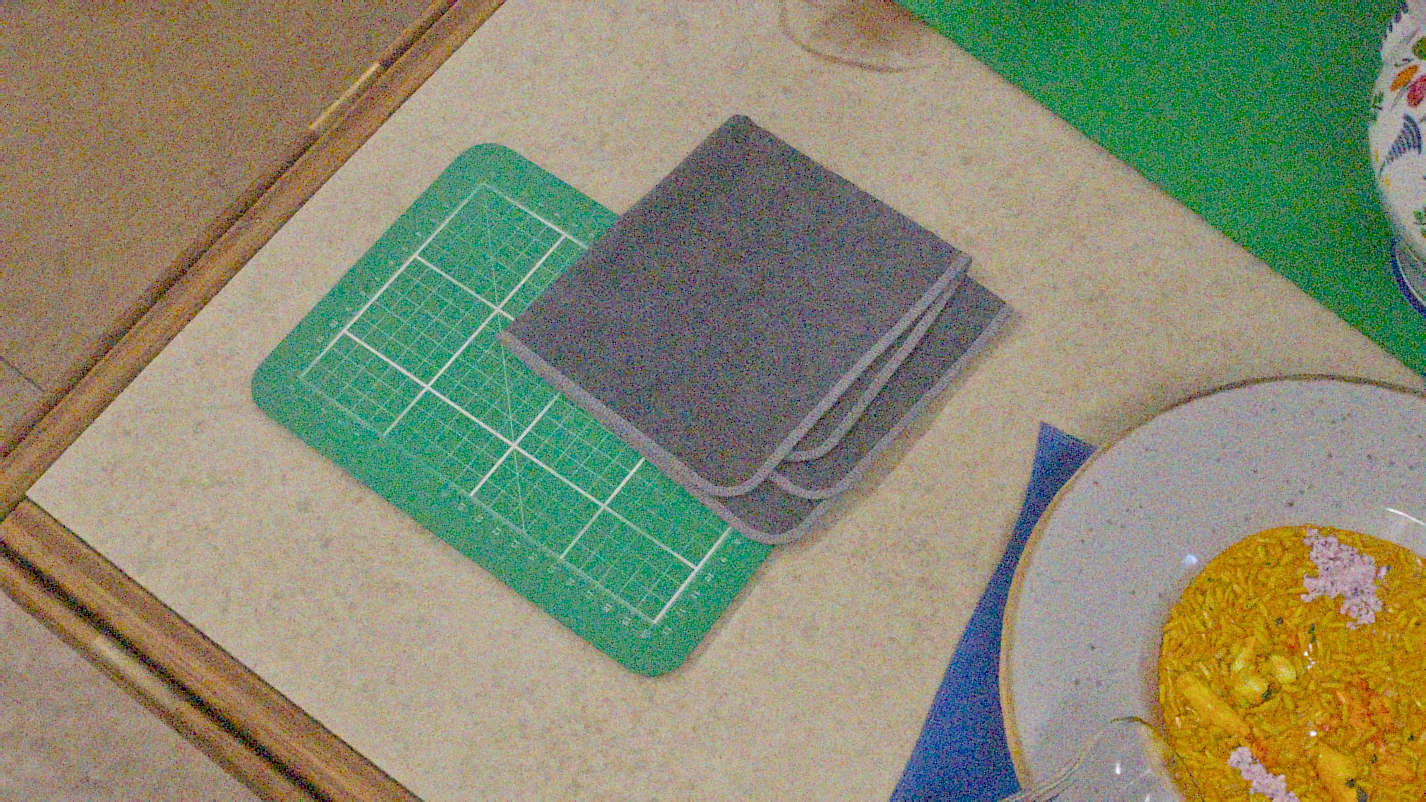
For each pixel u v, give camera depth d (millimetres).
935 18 948
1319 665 747
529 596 810
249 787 817
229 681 799
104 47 1901
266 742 787
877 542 822
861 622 805
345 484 840
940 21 947
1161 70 931
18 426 863
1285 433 789
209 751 804
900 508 829
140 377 867
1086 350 864
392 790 776
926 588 812
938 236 894
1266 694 734
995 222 897
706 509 827
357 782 777
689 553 818
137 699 823
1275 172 902
